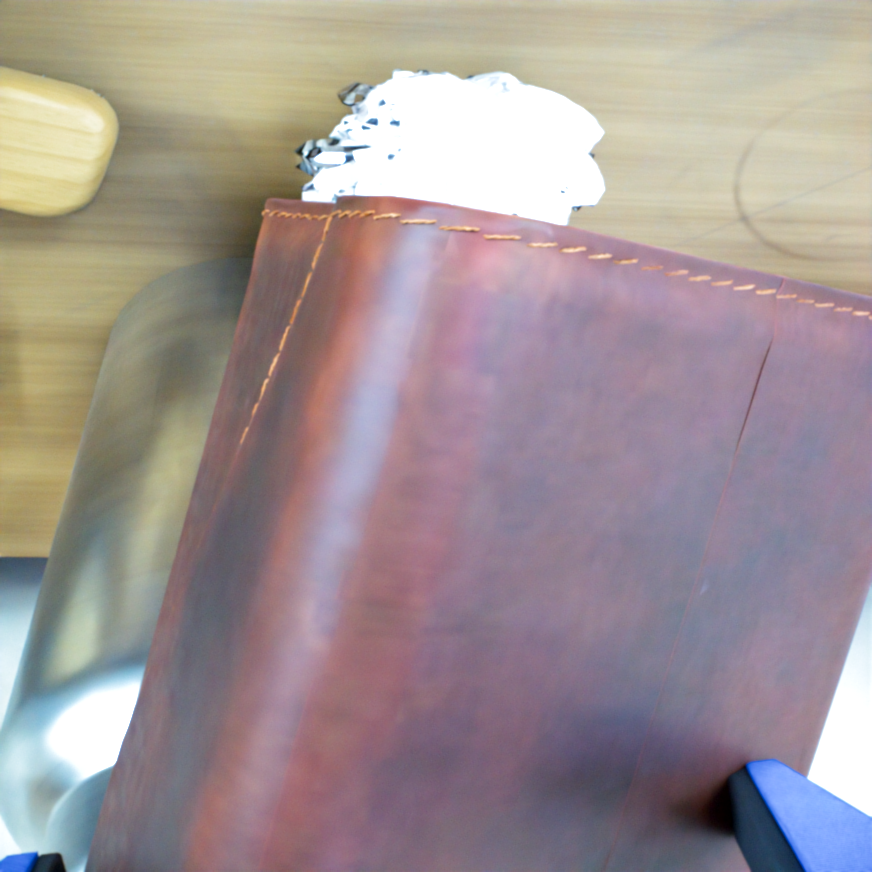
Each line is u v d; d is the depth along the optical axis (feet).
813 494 0.465
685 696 0.449
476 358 0.355
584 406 0.380
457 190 1.078
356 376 0.359
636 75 1.328
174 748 0.423
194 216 1.373
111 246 1.384
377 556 0.359
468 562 0.369
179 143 1.334
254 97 1.315
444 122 1.117
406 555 0.360
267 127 1.331
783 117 1.360
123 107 1.312
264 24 1.281
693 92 1.341
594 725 0.422
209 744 0.387
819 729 0.513
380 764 0.369
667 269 0.390
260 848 0.369
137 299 1.388
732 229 1.418
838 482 0.473
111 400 1.201
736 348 0.416
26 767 0.847
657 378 0.397
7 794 0.863
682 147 1.369
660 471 0.409
